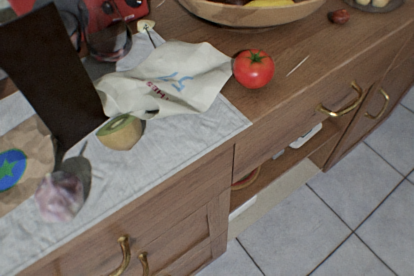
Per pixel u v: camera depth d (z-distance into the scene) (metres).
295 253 1.013
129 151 0.340
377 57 0.531
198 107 0.373
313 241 1.033
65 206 0.269
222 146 0.350
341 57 0.421
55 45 0.261
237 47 0.449
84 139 0.356
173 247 0.586
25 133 0.368
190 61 0.419
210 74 0.400
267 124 0.419
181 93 0.390
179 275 0.818
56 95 0.293
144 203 0.354
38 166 0.335
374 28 0.464
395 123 1.328
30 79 0.259
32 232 0.286
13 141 0.362
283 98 0.377
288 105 0.387
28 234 0.285
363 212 1.081
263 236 1.059
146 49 0.460
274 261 1.003
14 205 0.304
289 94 0.381
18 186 0.319
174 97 0.381
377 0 0.490
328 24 0.475
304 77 0.399
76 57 0.287
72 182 0.283
